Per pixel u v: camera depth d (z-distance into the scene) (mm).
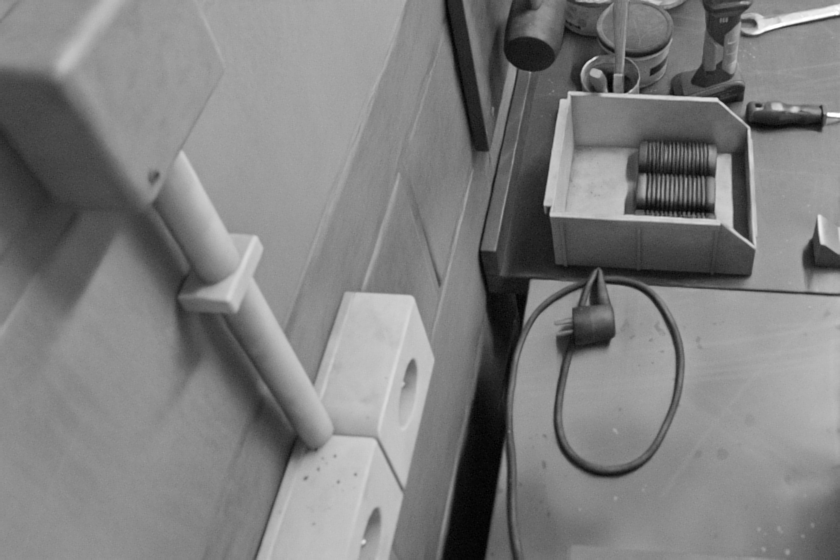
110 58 263
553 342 883
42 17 257
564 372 852
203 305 363
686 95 1147
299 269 486
